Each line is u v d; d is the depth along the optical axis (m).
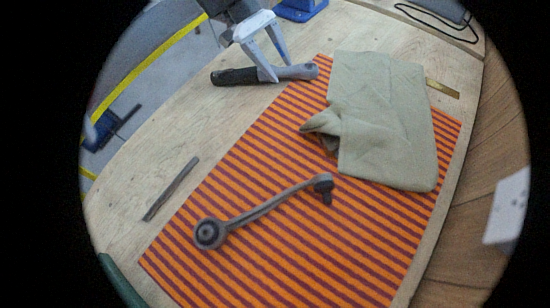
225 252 0.313
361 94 0.426
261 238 0.321
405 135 0.365
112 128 1.467
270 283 0.296
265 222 0.332
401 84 0.451
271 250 0.314
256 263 0.307
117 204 0.345
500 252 0.179
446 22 0.578
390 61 0.483
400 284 0.292
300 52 0.498
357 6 0.593
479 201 0.270
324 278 0.298
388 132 0.336
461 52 0.513
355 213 0.336
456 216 0.309
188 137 0.401
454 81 0.463
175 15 0.564
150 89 1.656
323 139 0.360
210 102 0.436
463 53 0.512
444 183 0.359
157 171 0.372
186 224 0.330
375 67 0.466
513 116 0.269
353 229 0.326
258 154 0.381
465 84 0.461
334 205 0.342
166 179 0.365
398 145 0.337
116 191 0.355
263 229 0.327
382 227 0.327
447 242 0.294
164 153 0.387
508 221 0.147
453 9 0.538
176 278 0.296
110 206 0.343
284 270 0.301
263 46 0.510
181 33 0.562
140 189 0.357
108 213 0.337
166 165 0.377
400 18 0.591
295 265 0.305
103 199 0.348
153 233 0.326
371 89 0.419
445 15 0.575
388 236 0.321
